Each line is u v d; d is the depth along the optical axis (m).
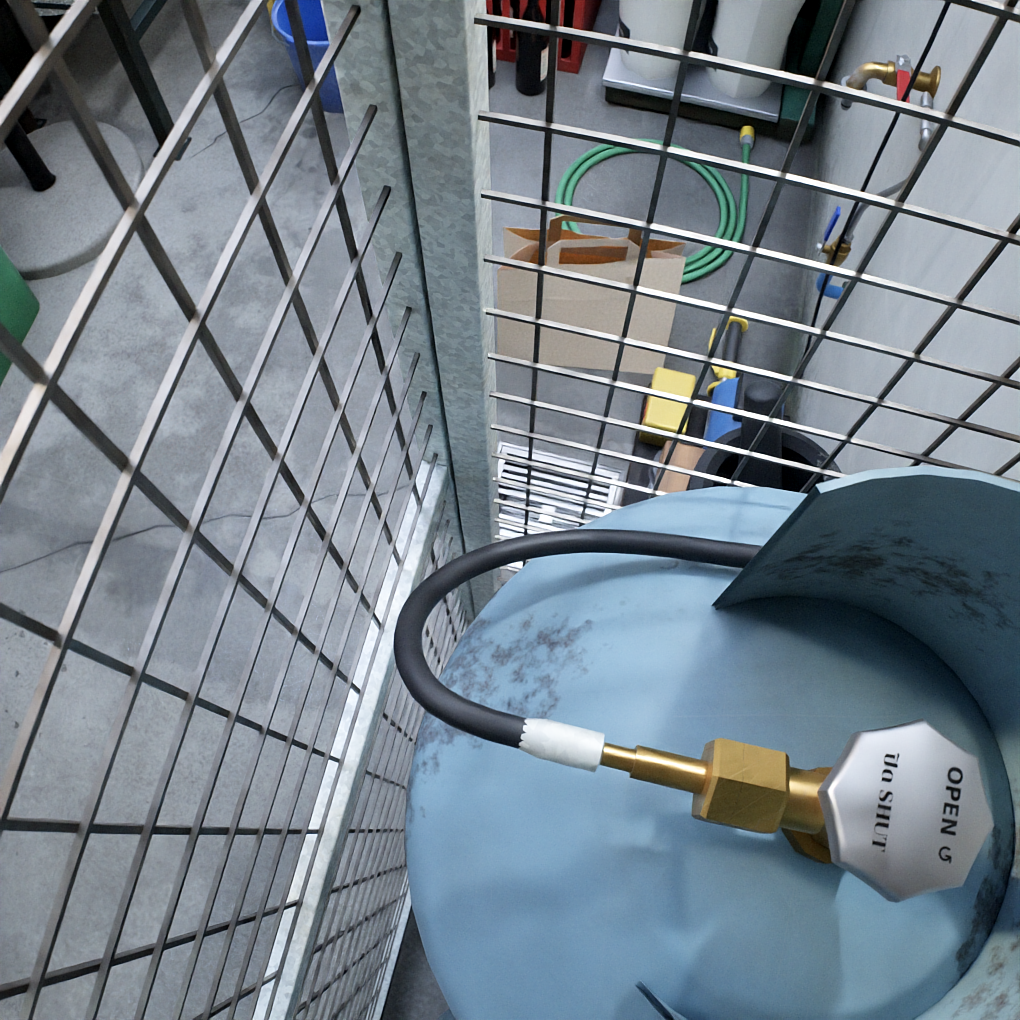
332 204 0.322
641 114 1.922
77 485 1.589
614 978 0.347
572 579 0.447
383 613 0.640
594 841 0.359
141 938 1.298
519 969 0.370
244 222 0.257
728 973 0.329
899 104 0.288
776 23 1.643
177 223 1.814
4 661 1.464
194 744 1.416
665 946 0.336
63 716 1.430
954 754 0.269
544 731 0.314
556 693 0.403
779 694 0.366
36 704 0.203
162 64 2.006
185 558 0.271
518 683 0.418
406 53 0.313
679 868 0.343
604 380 0.529
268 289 1.746
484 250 0.440
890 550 0.332
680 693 0.372
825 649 0.377
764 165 1.868
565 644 0.418
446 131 0.348
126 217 0.196
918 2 1.232
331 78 1.811
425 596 0.376
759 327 1.710
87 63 2.018
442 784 0.416
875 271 1.232
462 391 0.564
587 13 1.870
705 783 0.307
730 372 1.619
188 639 1.482
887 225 0.348
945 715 0.366
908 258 1.081
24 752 0.199
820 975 0.326
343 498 0.438
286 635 1.485
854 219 1.227
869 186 1.364
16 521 1.562
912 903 0.333
